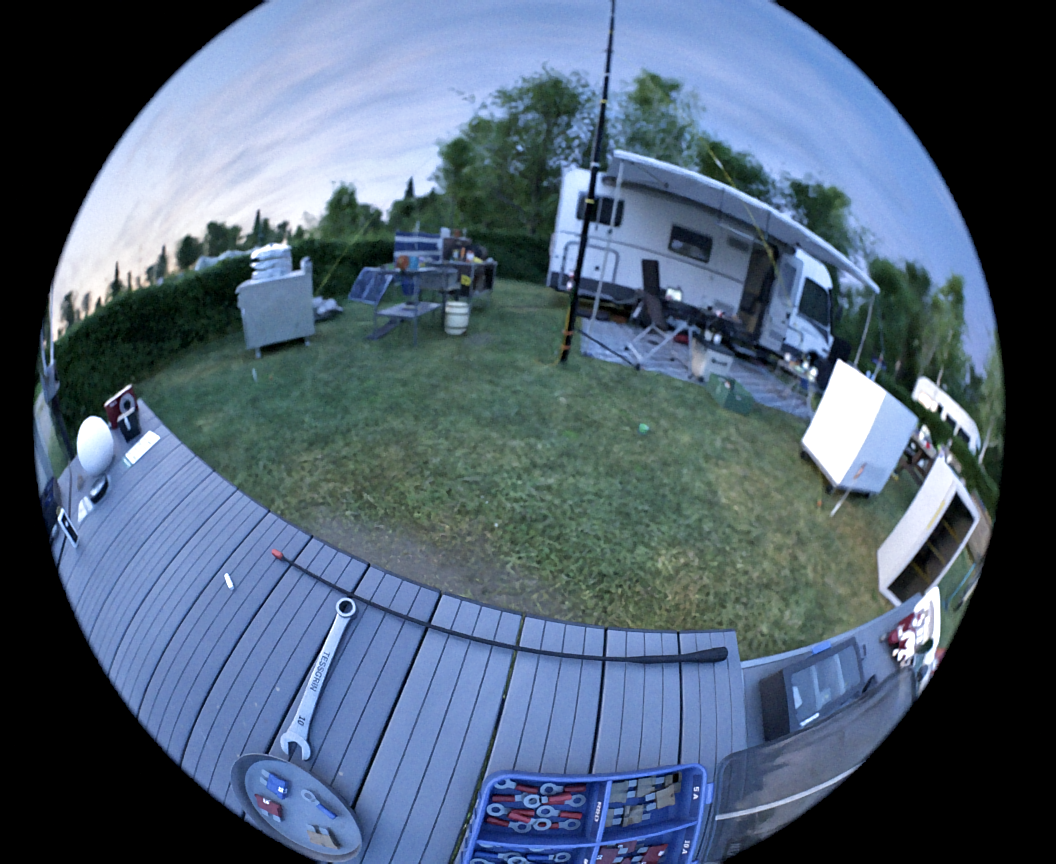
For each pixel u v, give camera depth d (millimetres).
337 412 1611
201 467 233
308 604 163
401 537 1013
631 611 851
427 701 128
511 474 1407
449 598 200
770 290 4103
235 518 200
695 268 4371
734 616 797
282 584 168
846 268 2067
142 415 256
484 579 926
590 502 1300
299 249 3337
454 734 111
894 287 6500
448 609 192
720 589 909
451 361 2489
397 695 128
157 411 1183
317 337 2738
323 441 1389
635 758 95
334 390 1846
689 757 86
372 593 189
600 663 164
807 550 1034
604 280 4862
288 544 201
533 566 990
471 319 3826
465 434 1618
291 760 53
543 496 1312
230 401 1500
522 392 2168
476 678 149
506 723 123
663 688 142
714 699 125
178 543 144
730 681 135
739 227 3750
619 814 54
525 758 101
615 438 1794
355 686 123
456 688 140
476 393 2064
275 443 1276
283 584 169
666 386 2736
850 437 1310
